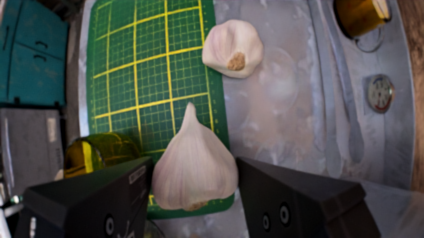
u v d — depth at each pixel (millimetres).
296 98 204
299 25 205
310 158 206
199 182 91
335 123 180
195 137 101
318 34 196
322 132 208
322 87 208
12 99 329
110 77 182
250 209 87
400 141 175
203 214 192
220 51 144
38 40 549
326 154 205
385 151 221
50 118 735
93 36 179
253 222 81
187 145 98
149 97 187
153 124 187
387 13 128
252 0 199
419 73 125
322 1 197
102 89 181
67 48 957
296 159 204
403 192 86
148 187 97
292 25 204
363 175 218
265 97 200
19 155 373
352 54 214
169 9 188
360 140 184
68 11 863
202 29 192
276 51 202
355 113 190
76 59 971
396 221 67
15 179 301
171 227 191
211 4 193
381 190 119
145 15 186
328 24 202
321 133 207
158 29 187
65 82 960
